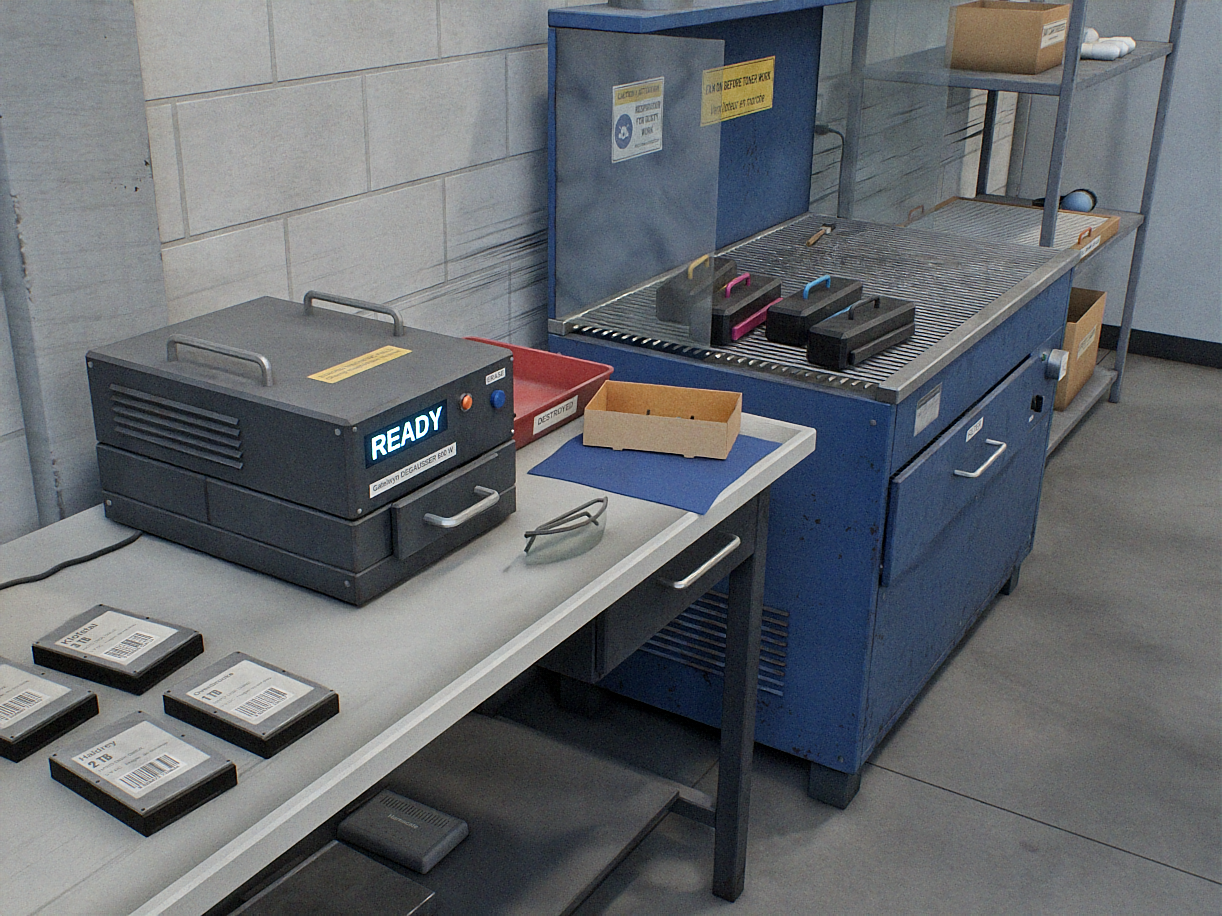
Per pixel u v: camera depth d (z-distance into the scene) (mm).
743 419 2243
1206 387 5165
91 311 1860
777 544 2623
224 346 1664
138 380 1709
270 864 2282
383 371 1698
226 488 1686
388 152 2372
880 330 2546
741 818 2448
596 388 2252
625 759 2914
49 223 1776
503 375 1779
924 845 2671
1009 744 2991
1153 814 2774
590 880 2261
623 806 2440
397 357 1748
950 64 3803
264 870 2268
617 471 2034
